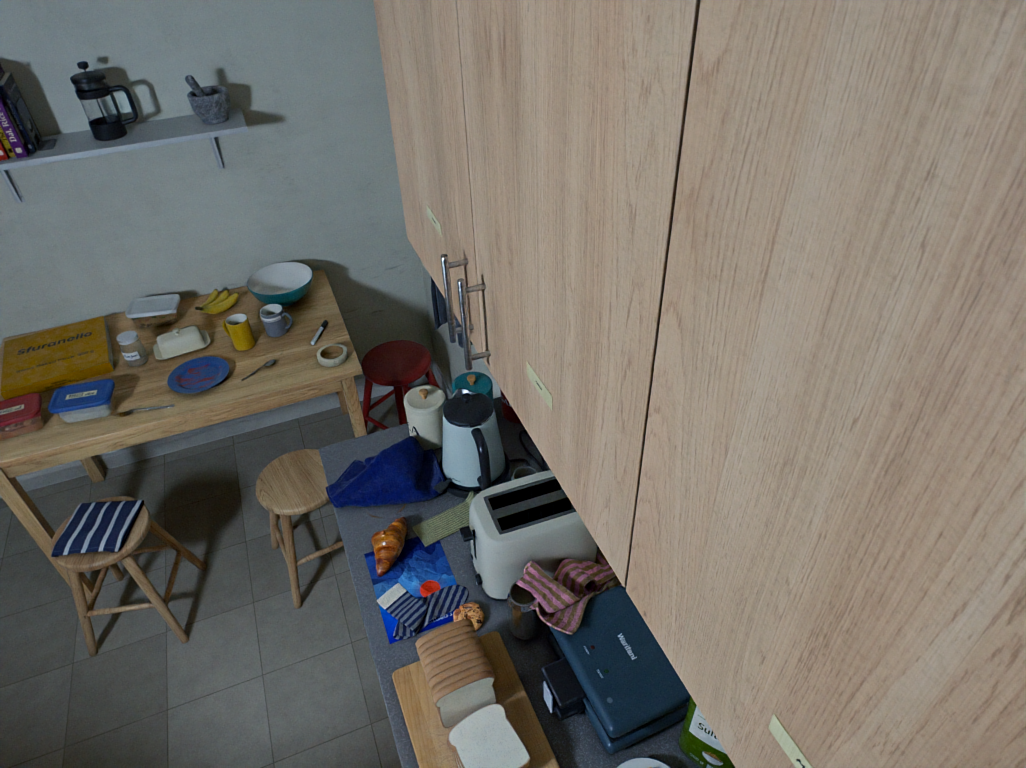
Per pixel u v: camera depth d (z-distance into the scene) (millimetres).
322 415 3292
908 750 428
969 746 380
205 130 2247
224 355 2436
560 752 1204
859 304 370
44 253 2462
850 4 327
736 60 409
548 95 664
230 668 2313
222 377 2308
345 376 2342
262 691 2248
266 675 2290
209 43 2277
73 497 2935
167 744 2127
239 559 2658
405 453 1695
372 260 2964
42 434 2144
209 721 2178
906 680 413
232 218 2638
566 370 818
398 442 1713
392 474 1653
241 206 2624
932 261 322
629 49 513
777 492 486
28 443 2114
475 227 1017
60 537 2170
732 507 548
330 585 2553
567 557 1407
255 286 2690
